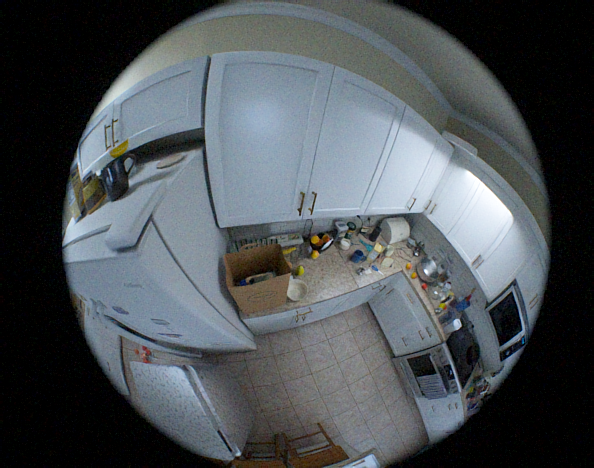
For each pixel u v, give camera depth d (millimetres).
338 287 1076
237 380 981
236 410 502
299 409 849
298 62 287
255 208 687
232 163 502
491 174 481
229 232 1111
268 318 951
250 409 721
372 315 1820
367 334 1611
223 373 813
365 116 511
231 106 349
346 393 1026
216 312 438
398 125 562
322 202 801
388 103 471
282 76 323
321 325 1654
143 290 161
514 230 331
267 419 688
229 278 627
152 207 161
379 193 896
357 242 1468
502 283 422
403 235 1575
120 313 163
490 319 427
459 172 813
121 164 139
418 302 1112
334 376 1192
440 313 955
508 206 376
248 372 1088
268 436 491
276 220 772
